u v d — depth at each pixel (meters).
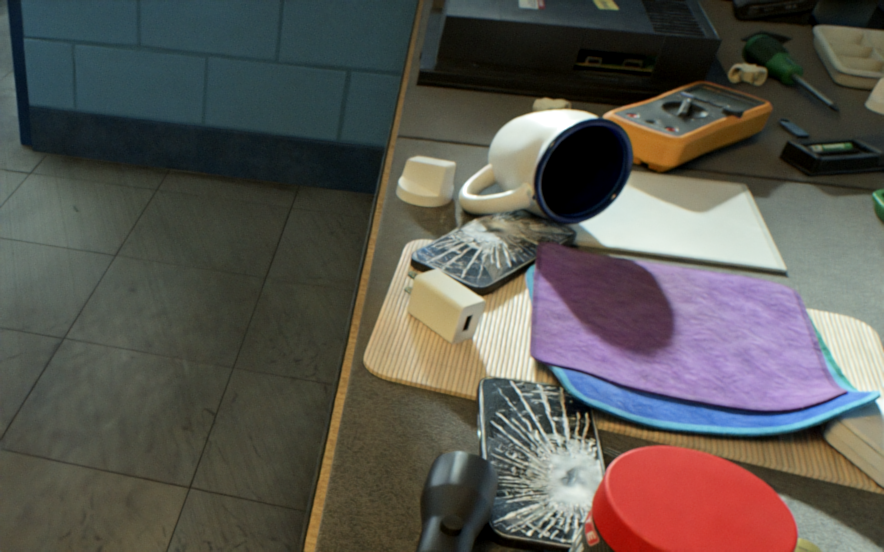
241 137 2.565
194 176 2.656
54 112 2.676
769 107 0.861
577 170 0.760
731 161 0.852
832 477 0.519
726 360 0.586
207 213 2.481
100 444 1.756
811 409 0.533
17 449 1.744
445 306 0.607
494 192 0.801
